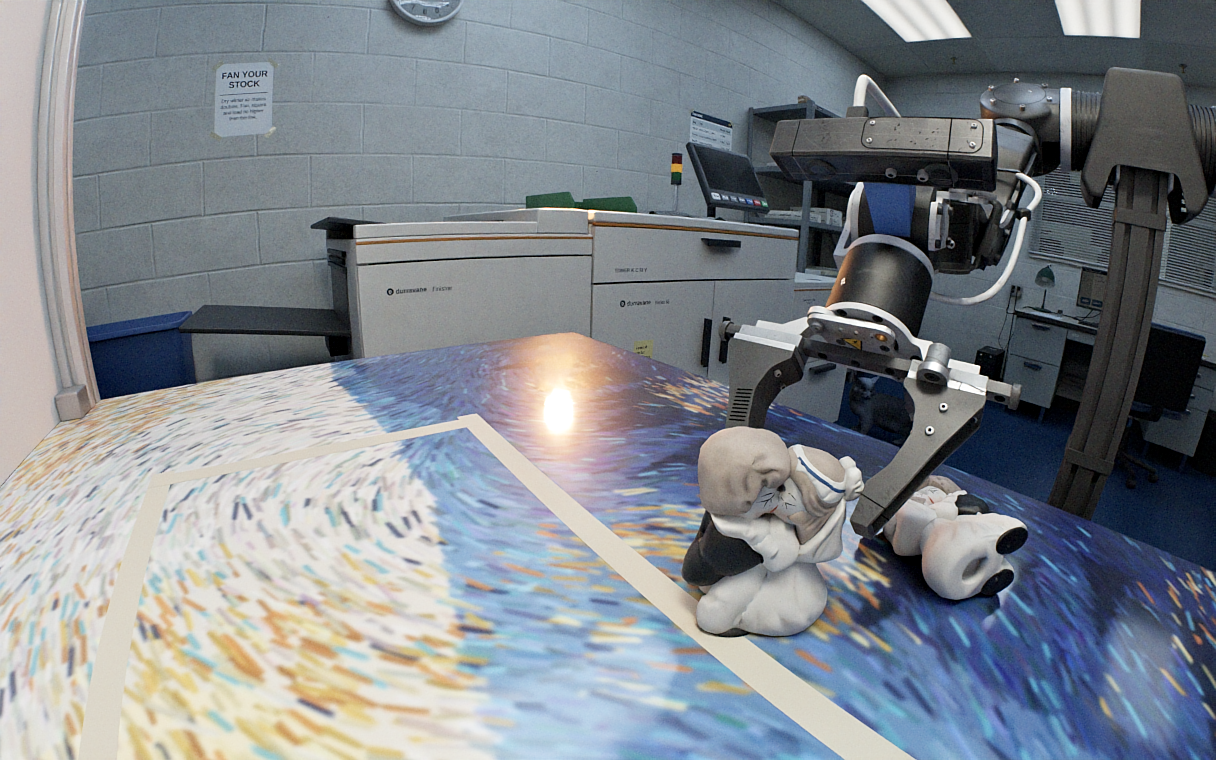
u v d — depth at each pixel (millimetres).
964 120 181
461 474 391
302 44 1373
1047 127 372
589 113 2154
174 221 1305
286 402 525
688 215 1678
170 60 1108
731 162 1794
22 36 231
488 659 212
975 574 235
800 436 485
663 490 379
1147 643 163
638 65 2222
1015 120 389
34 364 353
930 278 241
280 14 1282
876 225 262
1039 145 383
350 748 154
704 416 534
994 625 213
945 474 398
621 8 2065
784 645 222
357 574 262
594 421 512
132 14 951
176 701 149
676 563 292
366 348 1017
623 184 2379
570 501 359
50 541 218
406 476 381
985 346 3302
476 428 482
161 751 122
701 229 1500
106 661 153
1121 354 366
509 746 167
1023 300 3114
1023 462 2094
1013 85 409
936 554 237
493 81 1850
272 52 1321
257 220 1491
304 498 334
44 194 352
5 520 219
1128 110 287
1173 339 1452
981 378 196
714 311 1635
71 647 150
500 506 348
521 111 1965
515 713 183
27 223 330
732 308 1686
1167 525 1348
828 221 2828
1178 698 120
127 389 1139
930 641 212
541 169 2104
